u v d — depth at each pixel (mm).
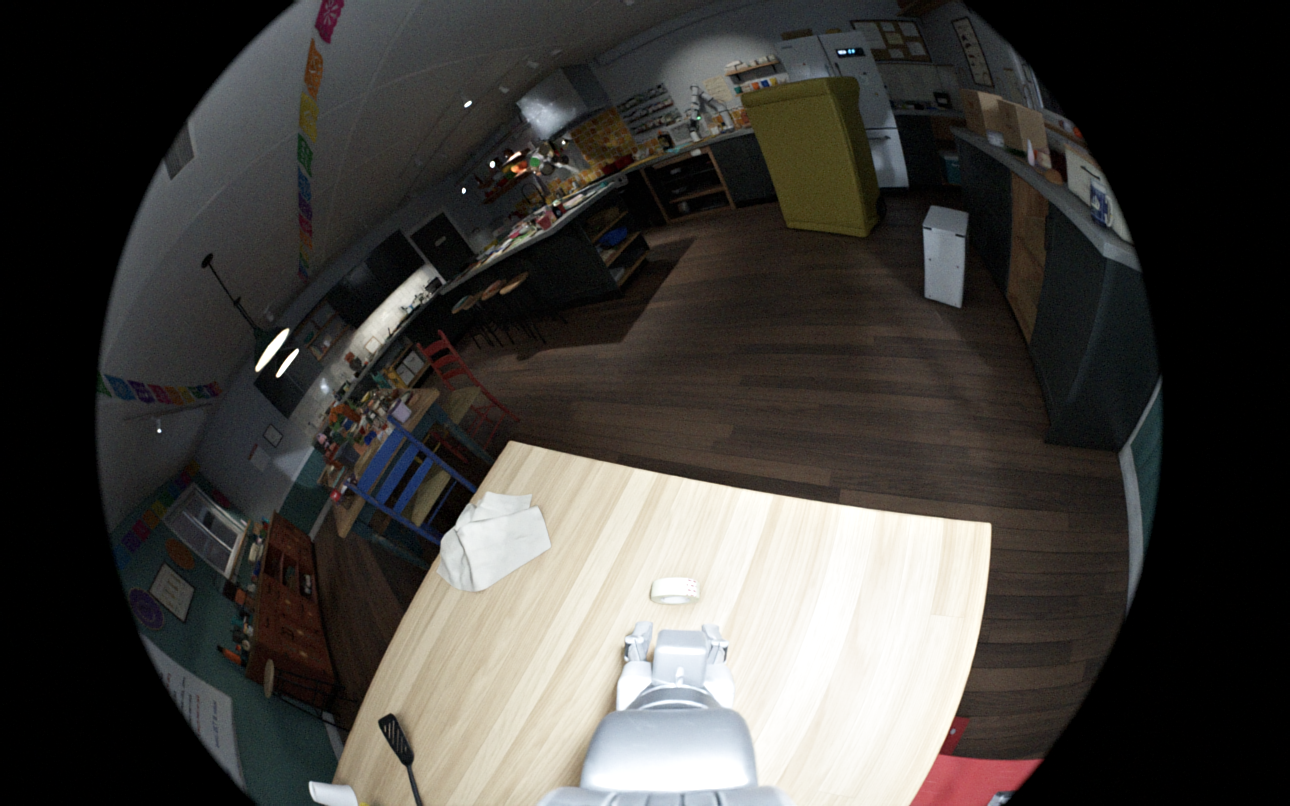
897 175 2060
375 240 4271
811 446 1332
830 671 246
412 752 330
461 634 483
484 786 270
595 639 392
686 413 1807
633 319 2748
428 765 308
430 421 1829
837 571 312
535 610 460
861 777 144
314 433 3593
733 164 3008
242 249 1115
